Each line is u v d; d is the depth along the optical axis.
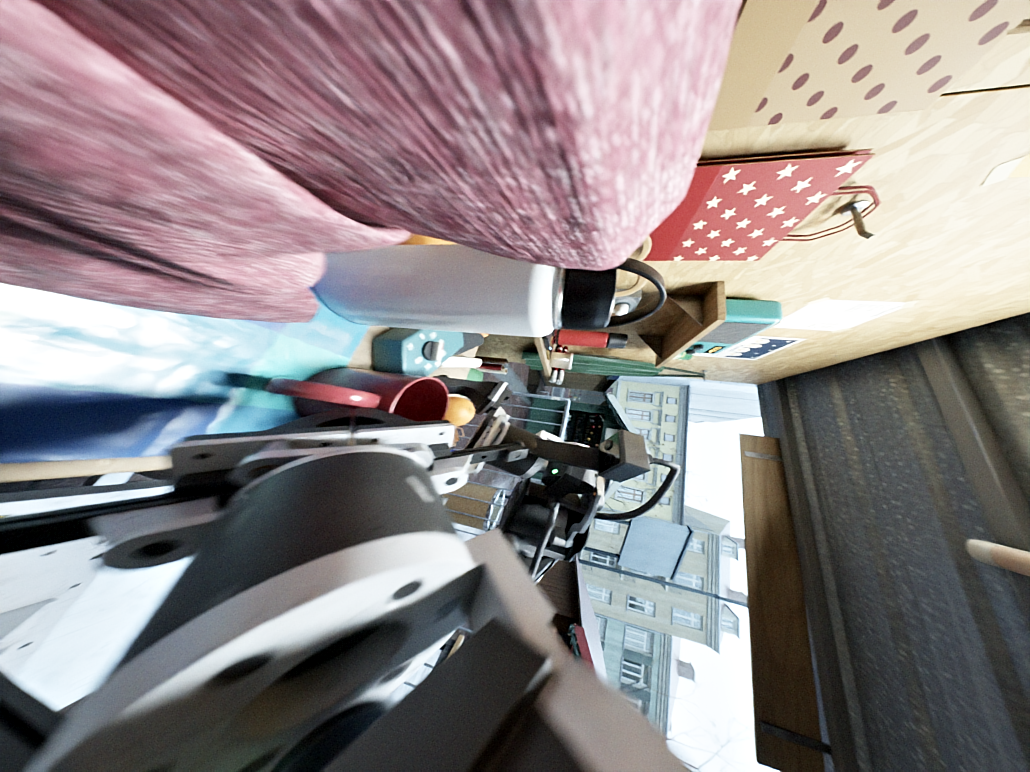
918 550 0.665
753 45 0.220
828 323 0.642
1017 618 0.522
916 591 0.658
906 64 0.218
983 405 0.596
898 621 0.690
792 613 0.892
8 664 0.282
